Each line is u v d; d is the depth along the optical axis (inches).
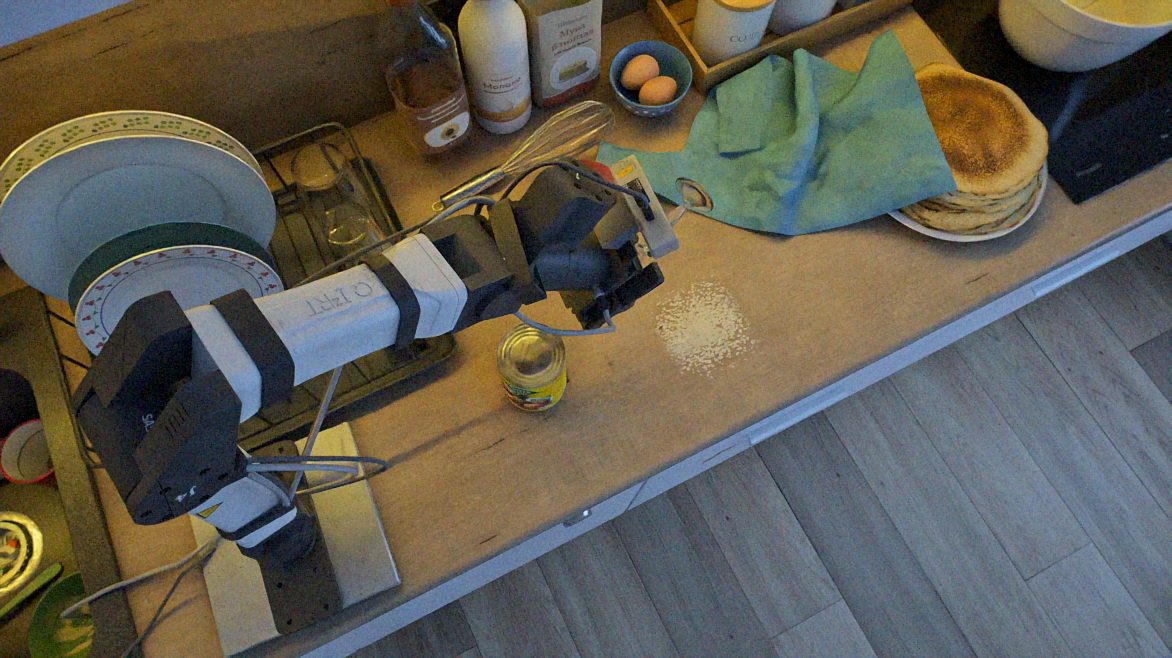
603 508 49.27
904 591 65.89
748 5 37.13
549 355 32.07
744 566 66.61
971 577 66.31
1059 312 75.00
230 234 30.99
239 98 35.30
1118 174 39.58
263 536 26.77
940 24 42.99
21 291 36.99
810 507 68.38
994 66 41.98
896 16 43.38
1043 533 67.61
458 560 32.97
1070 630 64.83
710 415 35.23
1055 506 68.44
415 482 34.14
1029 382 72.52
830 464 69.74
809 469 69.57
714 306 37.13
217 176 31.38
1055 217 38.87
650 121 40.88
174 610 32.25
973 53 42.28
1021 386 72.38
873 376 58.81
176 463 17.26
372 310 20.14
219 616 31.66
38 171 27.23
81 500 33.50
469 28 33.84
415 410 35.30
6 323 36.41
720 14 38.05
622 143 40.39
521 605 65.47
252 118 36.76
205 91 34.03
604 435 34.90
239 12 31.31
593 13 36.24
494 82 36.25
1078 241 38.39
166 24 30.24
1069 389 72.28
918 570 66.50
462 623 64.95
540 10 37.79
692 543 67.28
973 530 67.70
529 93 38.98
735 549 67.11
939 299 37.28
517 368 31.87
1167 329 74.39
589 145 38.92
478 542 33.23
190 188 31.60
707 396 35.55
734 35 39.01
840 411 71.49
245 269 31.41
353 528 32.91
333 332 19.36
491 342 36.47
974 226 37.50
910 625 64.94
